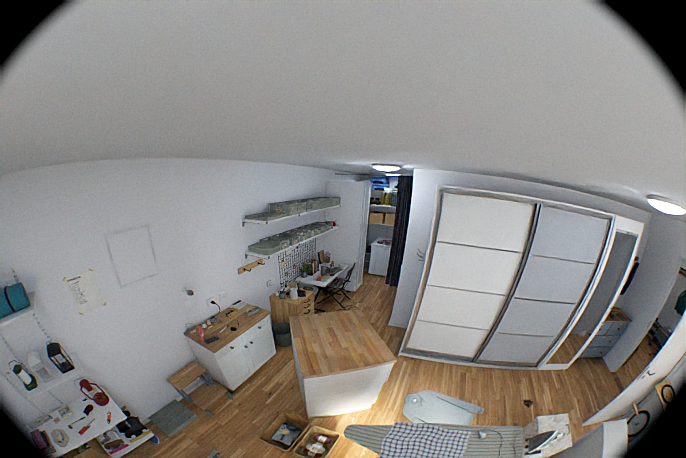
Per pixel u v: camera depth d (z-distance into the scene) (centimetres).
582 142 34.4
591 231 125.8
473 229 179.9
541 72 15.4
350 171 425.9
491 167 136.8
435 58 21.1
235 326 179.9
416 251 265.5
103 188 92.1
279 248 230.3
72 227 76.9
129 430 64.0
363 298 388.0
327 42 19.8
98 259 95.0
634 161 25.4
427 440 71.5
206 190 168.7
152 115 40.4
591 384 106.8
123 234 110.7
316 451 104.9
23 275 44.9
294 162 233.1
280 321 279.3
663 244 79.6
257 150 130.7
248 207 218.7
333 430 136.5
